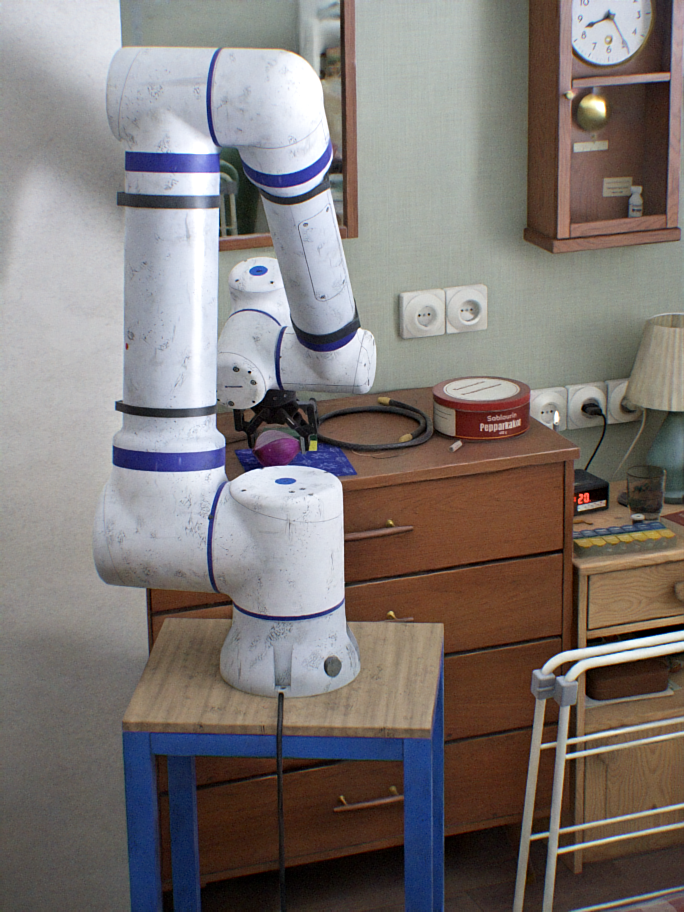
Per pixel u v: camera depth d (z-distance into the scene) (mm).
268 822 4001
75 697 3628
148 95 3139
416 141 4219
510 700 4107
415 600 3979
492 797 4153
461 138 4249
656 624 4236
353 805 4006
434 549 3964
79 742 3652
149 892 3235
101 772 3681
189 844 3580
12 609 3547
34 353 3442
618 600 4189
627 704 4325
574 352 4463
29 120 3339
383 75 4160
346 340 3524
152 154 3152
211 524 3197
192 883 3601
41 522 3523
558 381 4468
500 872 4338
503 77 4245
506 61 4238
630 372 4520
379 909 4214
